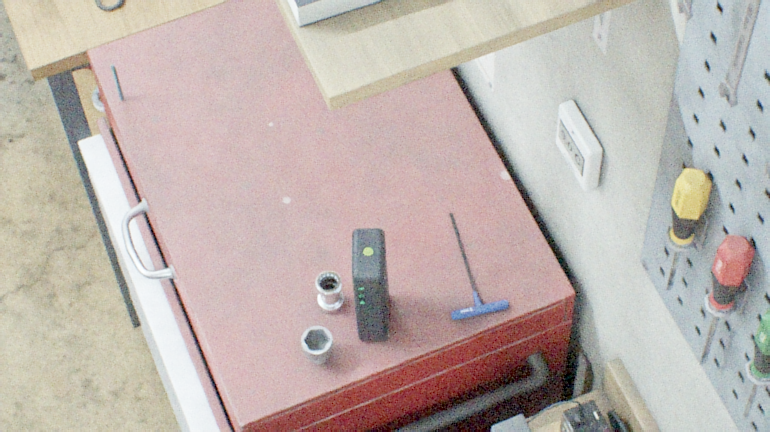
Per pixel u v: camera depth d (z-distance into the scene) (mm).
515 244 1985
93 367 3039
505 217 2007
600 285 1902
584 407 1898
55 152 3307
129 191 2194
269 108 2109
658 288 1665
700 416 1725
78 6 2408
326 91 1349
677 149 1477
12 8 2411
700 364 1625
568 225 1939
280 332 1931
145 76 2144
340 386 1891
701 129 1406
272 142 2080
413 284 1960
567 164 1857
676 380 1759
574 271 1984
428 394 2007
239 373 1904
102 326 3086
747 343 1482
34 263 3166
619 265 1807
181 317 2086
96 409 2992
